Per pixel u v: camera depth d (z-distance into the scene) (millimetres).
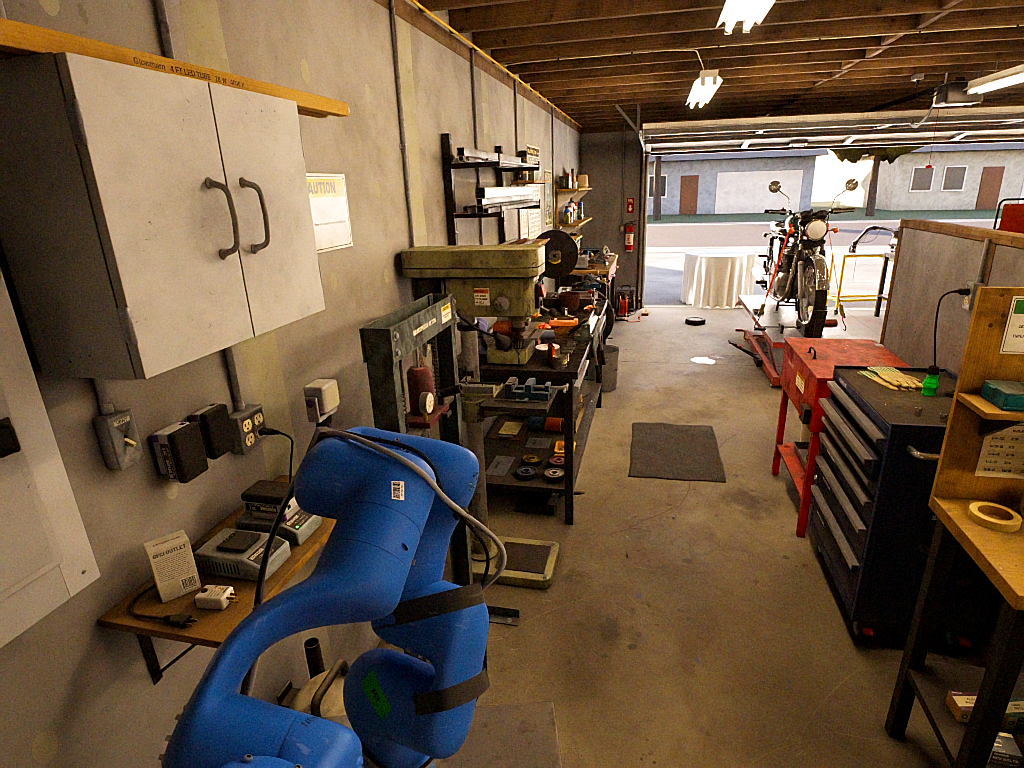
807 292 4864
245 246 1141
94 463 1105
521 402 2456
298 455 1771
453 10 2831
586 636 2379
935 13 2831
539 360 3047
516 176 4392
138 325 906
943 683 1725
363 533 528
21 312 959
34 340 952
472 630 692
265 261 1203
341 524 544
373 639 2329
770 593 2581
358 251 2080
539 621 2472
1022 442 1520
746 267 8239
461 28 2850
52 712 1036
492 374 2943
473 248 2331
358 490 568
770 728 1939
